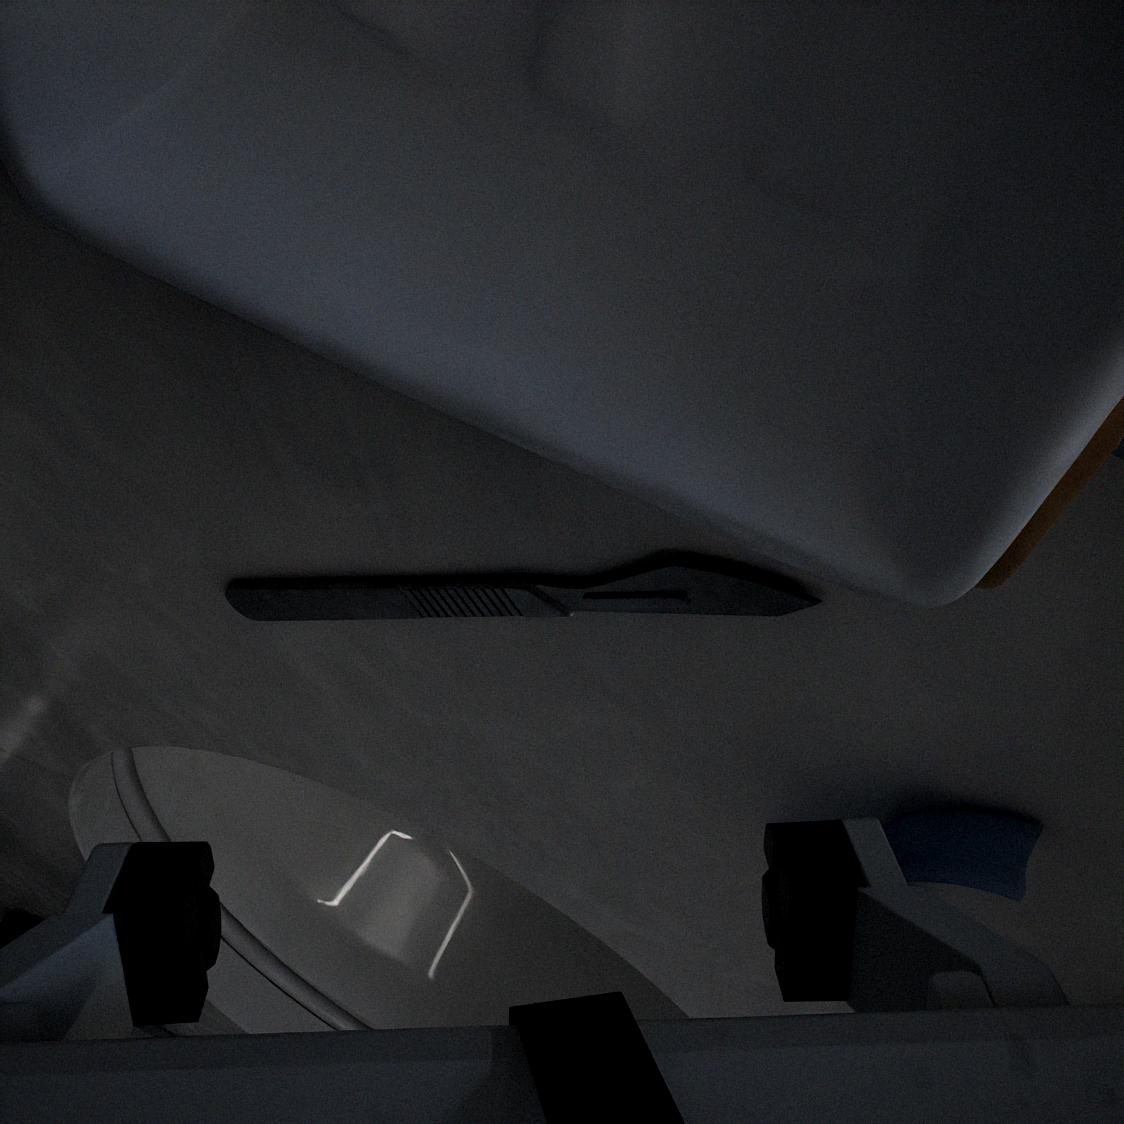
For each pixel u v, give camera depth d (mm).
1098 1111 123
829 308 142
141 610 354
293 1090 127
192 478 289
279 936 729
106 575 347
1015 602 205
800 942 171
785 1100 125
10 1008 150
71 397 286
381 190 147
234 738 395
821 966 173
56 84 141
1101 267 103
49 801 539
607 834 332
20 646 417
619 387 142
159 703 401
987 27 118
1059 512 136
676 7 129
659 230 144
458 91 147
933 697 232
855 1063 129
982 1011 136
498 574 264
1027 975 151
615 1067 125
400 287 145
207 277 148
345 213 147
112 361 268
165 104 150
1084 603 199
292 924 735
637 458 141
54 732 468
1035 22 114
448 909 768
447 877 767
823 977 174
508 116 146
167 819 644
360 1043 133
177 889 171
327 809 728
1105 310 103
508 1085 127
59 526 337
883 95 125
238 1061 131
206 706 386
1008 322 117
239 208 148
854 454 139
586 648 270
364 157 148
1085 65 107
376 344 145
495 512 248
